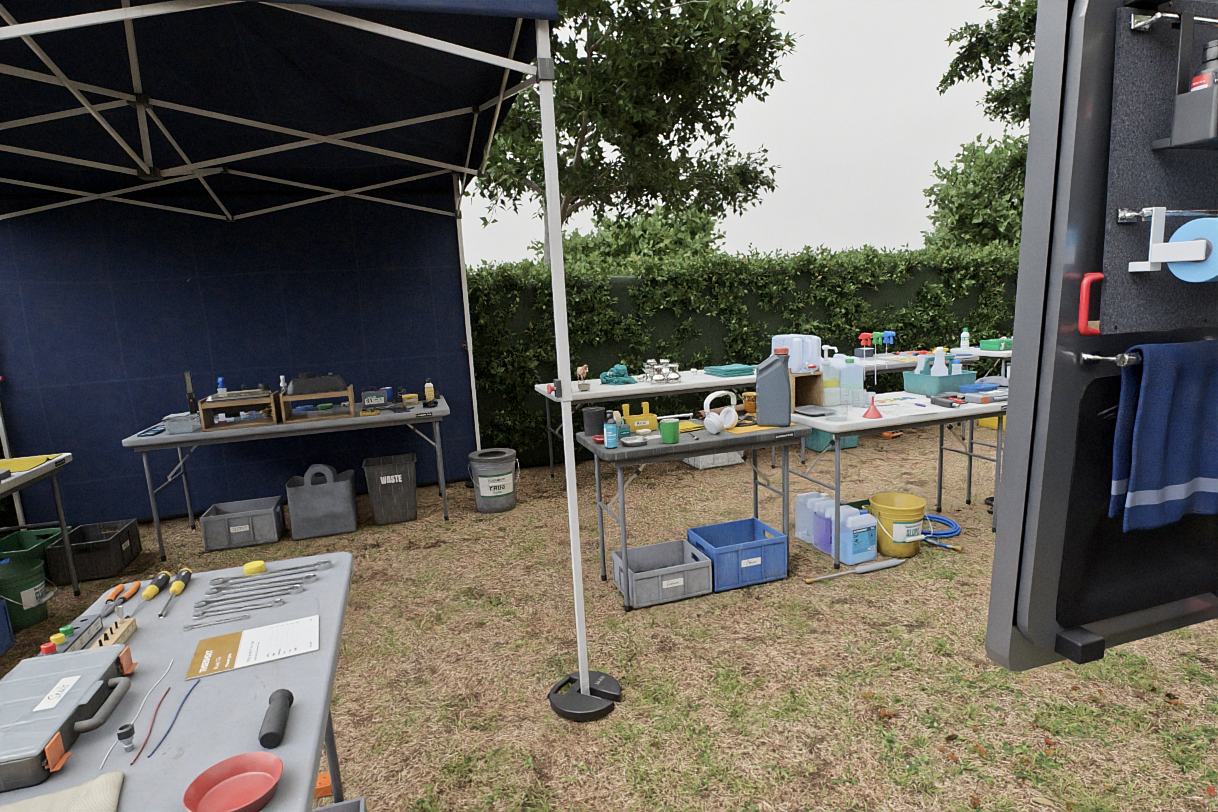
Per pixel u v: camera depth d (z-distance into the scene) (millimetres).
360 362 4659
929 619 2654
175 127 3742
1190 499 1223
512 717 2164
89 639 1232
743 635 2615
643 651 2537
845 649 2461
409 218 4623
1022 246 1222
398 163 4518
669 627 2677
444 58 2645
